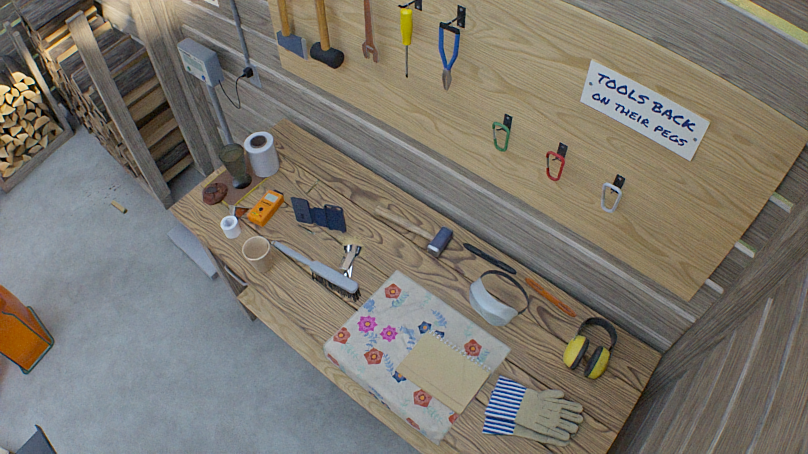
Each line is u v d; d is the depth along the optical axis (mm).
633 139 1007
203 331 2392
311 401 2189
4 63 2832
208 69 1953
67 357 2290
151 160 2561
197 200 1761
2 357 2267
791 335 697
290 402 2187
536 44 1016
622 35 865
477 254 1592
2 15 2635
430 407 1327
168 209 2840
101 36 2536
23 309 2190
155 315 2442
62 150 3192
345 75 1548
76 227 2784
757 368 761
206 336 2376
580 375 1360
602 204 1151
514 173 1339
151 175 2612
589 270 1418
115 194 2924
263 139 1753
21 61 2944
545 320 1464
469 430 1286
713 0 706
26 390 2165
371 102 1555
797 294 753
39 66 3096
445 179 1603
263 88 2012
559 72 1025
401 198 1739
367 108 1591
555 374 1366
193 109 2548
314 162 1846
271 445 2070
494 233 1639
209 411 2156
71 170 3069
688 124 881
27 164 3035
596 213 1227
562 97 1065
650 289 1314
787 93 707
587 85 991
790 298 781
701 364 1176
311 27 1491
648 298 1317
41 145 3057
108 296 2506
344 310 1503
